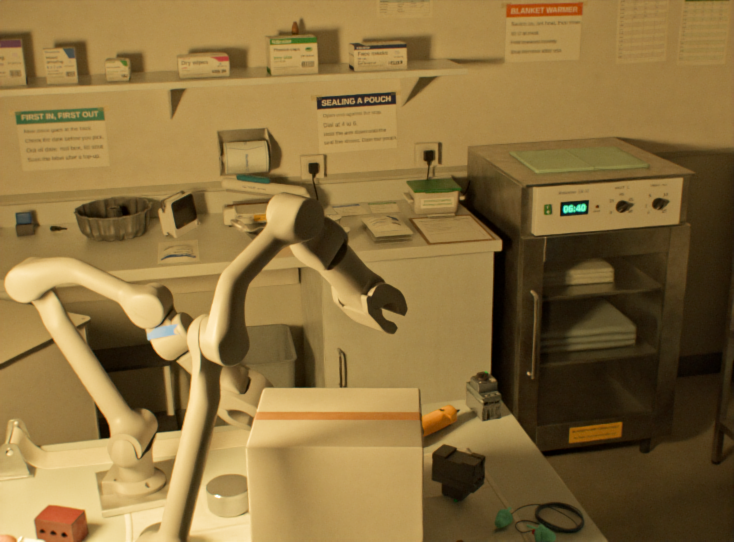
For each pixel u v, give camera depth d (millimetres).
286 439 1569
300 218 1491
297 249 1552
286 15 3524
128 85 3215
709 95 3954
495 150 3705
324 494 1571
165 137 3579
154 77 3350
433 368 3451
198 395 1456
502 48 3722
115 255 3210
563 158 3508
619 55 3821
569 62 3792
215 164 3648
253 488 1570
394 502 1573
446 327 3409
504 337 3544
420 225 3453
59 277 1756
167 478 1933
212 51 3514
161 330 1771
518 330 3389
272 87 3598
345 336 3344
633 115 3917
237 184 3463
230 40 3514
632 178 3273
